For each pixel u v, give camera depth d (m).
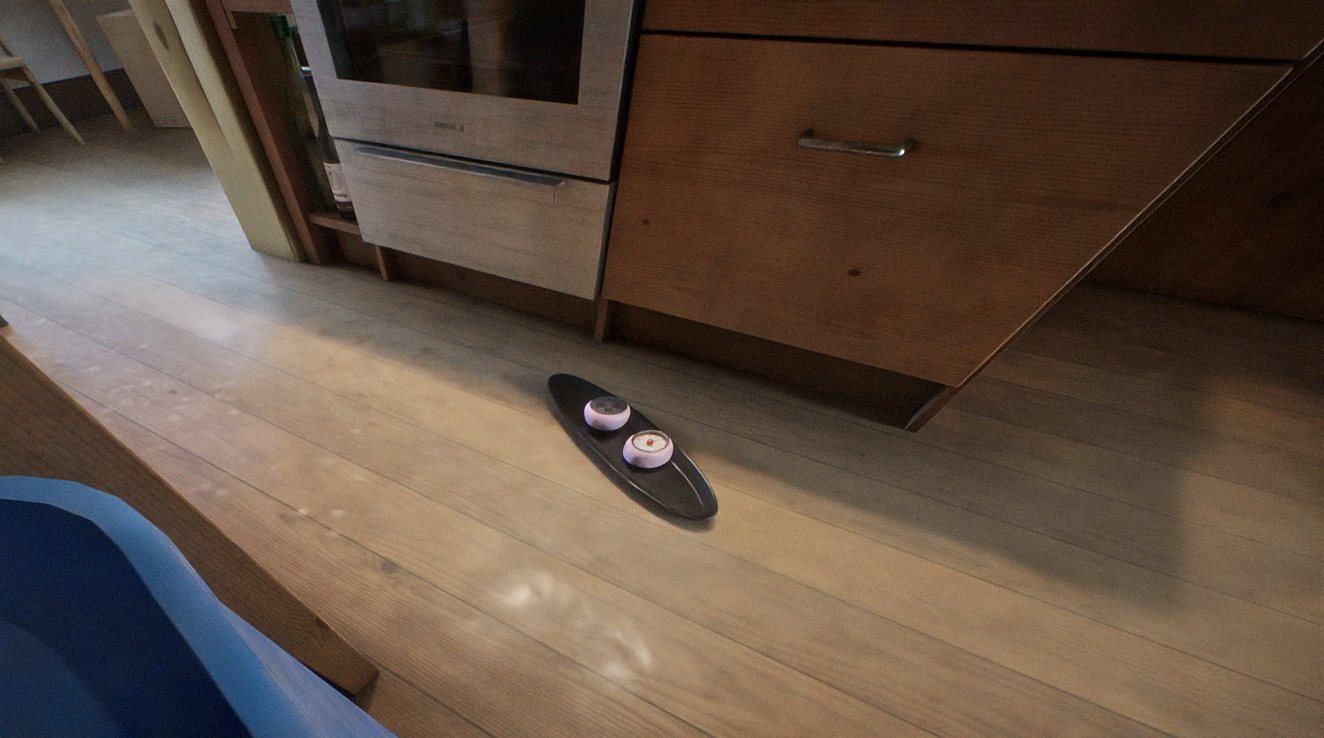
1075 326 0.876
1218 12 0.355
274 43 0.877
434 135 0.720
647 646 0.536
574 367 0.854
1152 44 0.378
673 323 0.827
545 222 0.740
